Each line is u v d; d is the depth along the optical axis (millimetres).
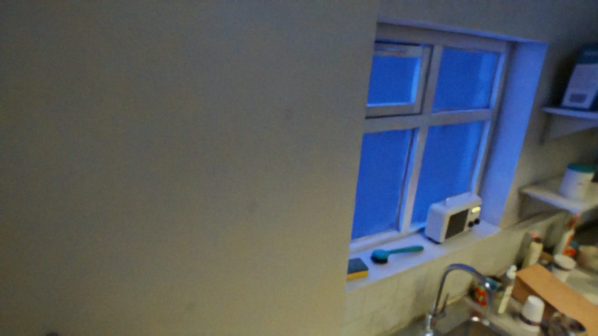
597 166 1715
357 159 432
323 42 351
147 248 330
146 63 276
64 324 312
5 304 283
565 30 1160
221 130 327
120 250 317
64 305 306
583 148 1616
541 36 1099
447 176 1355
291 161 381
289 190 394
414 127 1116
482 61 1227
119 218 307
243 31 307
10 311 286
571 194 1263
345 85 383
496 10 938
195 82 301
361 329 1117
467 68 1196
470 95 1256
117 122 280
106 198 295
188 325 386
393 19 803
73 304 310
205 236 358
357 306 1059
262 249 403
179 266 354
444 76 1148
